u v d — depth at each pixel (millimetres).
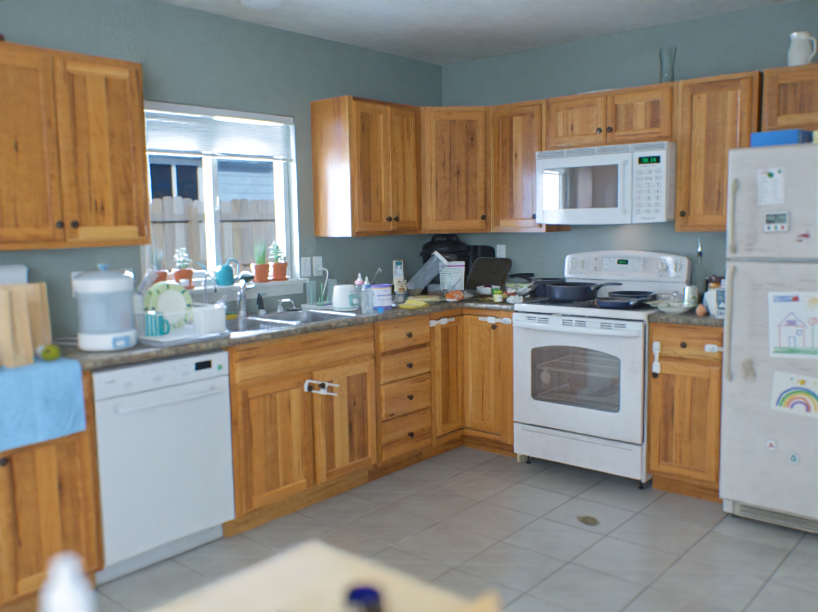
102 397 2827
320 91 4373
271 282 4122
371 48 4636
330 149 4247
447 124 4589
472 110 4590
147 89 3557
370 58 4667
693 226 3871
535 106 4388
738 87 3661
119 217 3152
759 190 3227
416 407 4207
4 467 2562
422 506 3732
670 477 3774
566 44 4578
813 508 3209
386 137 4341
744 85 3642
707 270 4161
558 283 4528
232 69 3909
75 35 3287
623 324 3818
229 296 3963
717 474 3607
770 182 3196
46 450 2673
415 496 3868
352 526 3503
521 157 4490
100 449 2837
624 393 3829
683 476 3717
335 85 4459
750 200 3255
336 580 1062
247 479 3345
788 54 3641
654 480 3910
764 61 3874
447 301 4502
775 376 3257
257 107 4043
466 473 4203
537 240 4838
